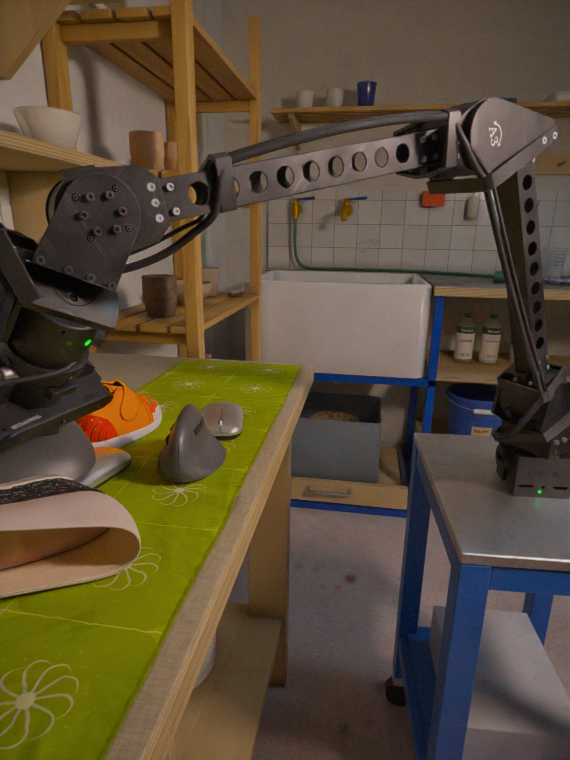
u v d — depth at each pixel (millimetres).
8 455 443
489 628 975
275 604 1140
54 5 804
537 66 1917
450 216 2100
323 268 2203
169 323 1125
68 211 331
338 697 1182
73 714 280
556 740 771
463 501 740
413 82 1997
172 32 922
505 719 794
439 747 714
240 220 2260
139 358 1056
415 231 2139
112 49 1097
